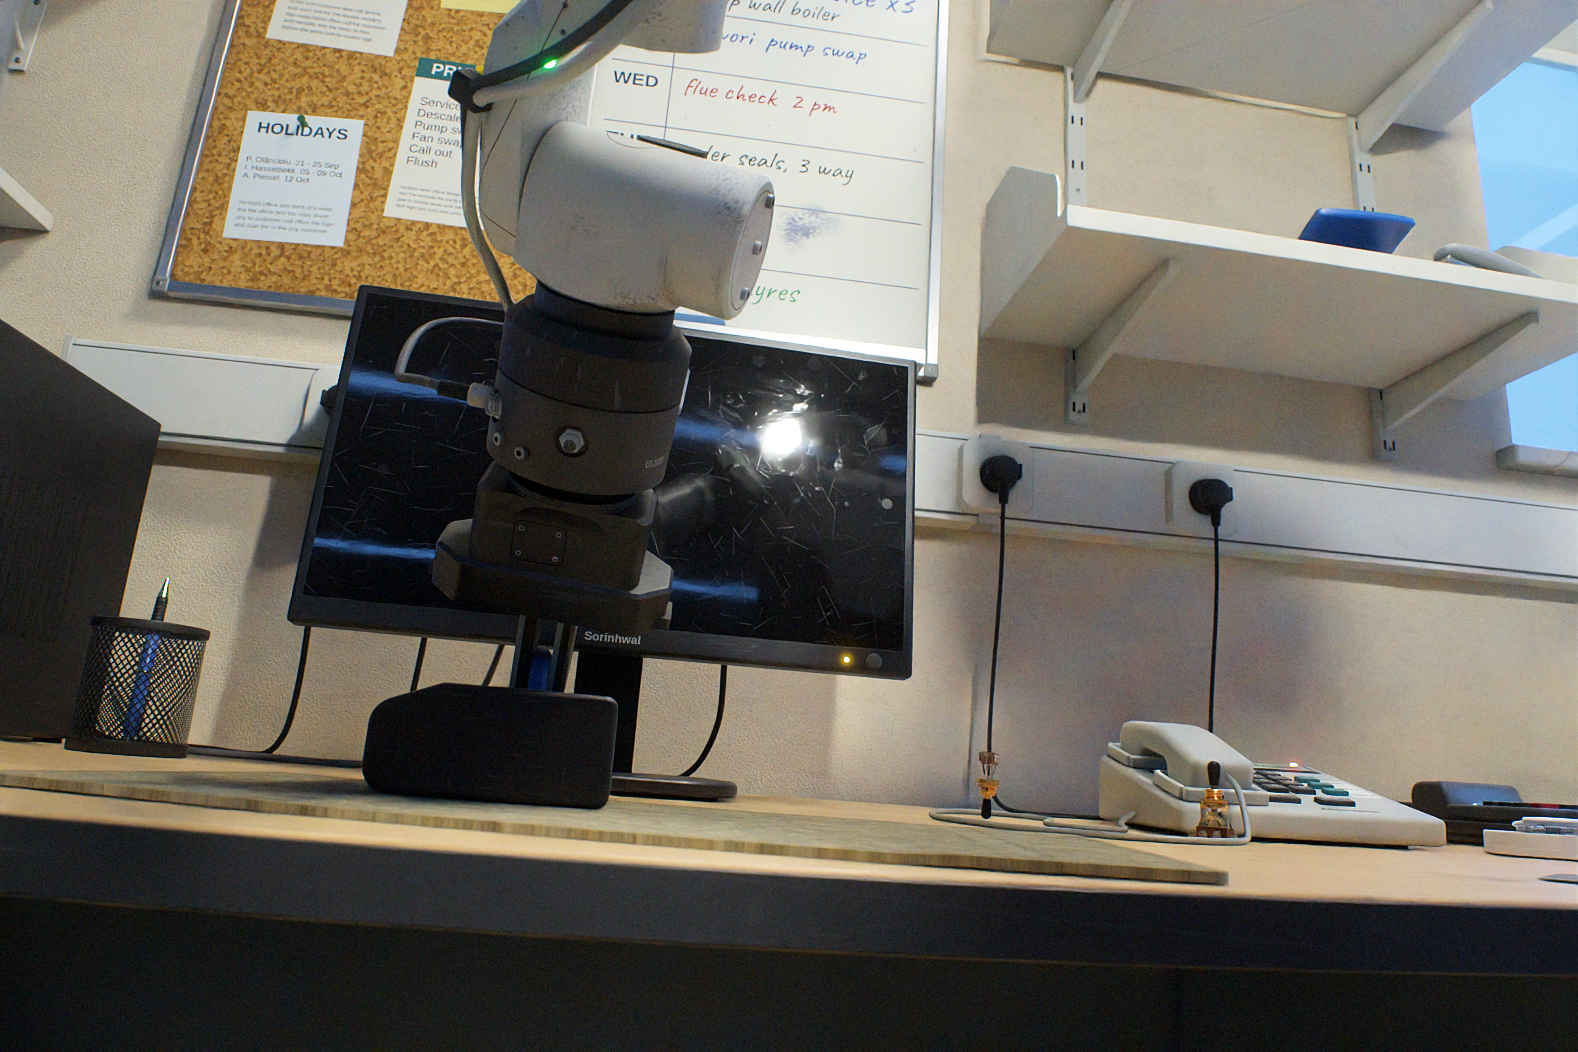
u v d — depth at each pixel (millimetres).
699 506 856
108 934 862
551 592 500
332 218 1105
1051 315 1103
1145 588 1140
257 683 997
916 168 1214
